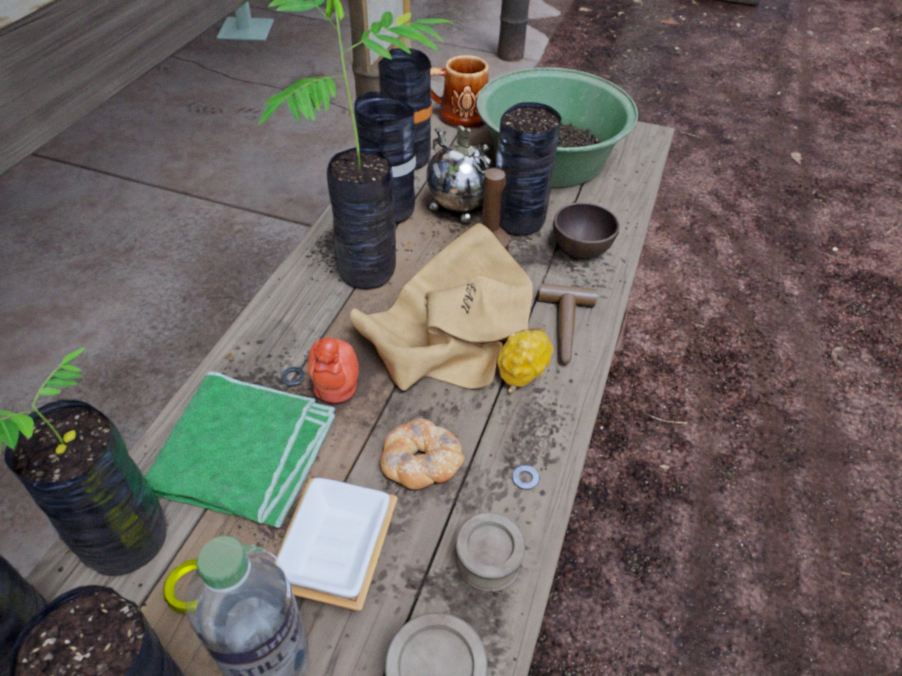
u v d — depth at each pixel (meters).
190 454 0.797
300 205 2.167
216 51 2.844
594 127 1.283
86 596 0.526
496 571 0.689
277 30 2.991
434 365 0.868
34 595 0.616
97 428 0.626
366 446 0.831
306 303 0.994
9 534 1.408
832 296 1.947
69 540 0.659
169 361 1.724
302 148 2.384
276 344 0.939
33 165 2.269
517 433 0.850
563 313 0.963
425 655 0.630
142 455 0.816
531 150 0.989
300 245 1.080
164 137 2.404
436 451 0.795
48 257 1.971
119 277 1.924
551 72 1.281
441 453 0.792
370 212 0.913
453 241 1.004
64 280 1.910
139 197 2.171
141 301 1.863
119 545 0.675
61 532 0.652
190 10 0.725
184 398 0.874
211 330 1.799
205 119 2.491
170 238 2.043
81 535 0.651
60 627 0.509
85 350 1.742
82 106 0.626
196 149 2.361
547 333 0.966
